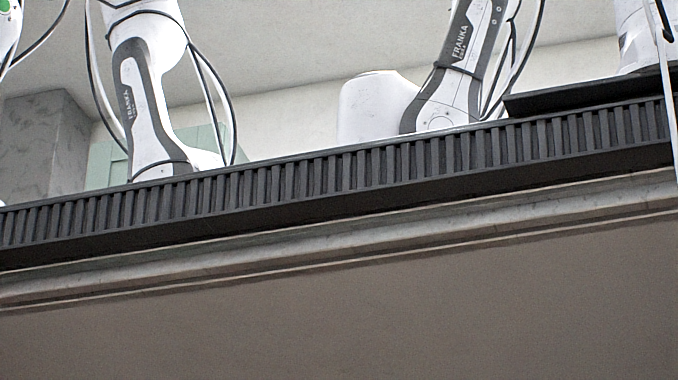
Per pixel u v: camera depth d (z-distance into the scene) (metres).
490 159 1.012
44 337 1.333
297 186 1.061
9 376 1.431
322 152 1.119
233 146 1.763
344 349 1.340
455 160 1.021
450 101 1.569
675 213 1.007
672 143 0.918
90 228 1.109
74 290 1.142
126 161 3.480
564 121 1.007
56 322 1.299
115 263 1.144
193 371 1.400
